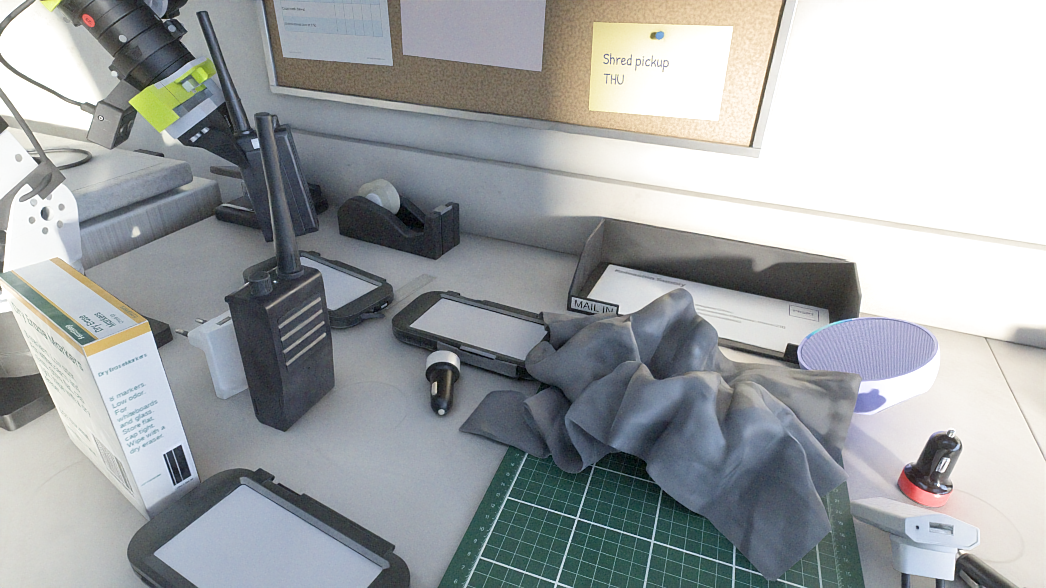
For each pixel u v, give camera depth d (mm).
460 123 757
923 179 591
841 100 587
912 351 469
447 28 694
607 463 445
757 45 583
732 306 646
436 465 442
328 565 350
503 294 664
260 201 646
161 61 563
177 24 571
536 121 700
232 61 851
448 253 749
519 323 582
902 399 457
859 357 484
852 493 431
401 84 751
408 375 533
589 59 649
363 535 364
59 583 354
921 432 489
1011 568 382
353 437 464
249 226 797
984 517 416
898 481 439
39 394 475
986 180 572
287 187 642
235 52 842
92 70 966
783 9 562
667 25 605
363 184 834
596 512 406
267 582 340
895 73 561
